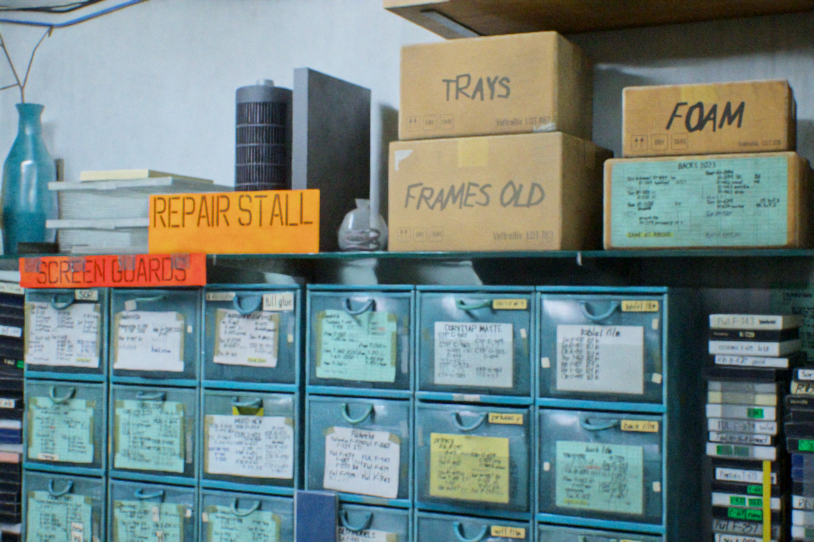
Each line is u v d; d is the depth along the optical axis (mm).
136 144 2300
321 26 2115
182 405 1926
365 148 2004
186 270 1865
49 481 2043
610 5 1707
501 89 1673
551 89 1643
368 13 2072
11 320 2115
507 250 1649
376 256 1716
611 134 1868
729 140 1538
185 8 2253
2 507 2127
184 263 1867
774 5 1700
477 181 1673
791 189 1491
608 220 1594
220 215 1847
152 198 1908
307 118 1828
